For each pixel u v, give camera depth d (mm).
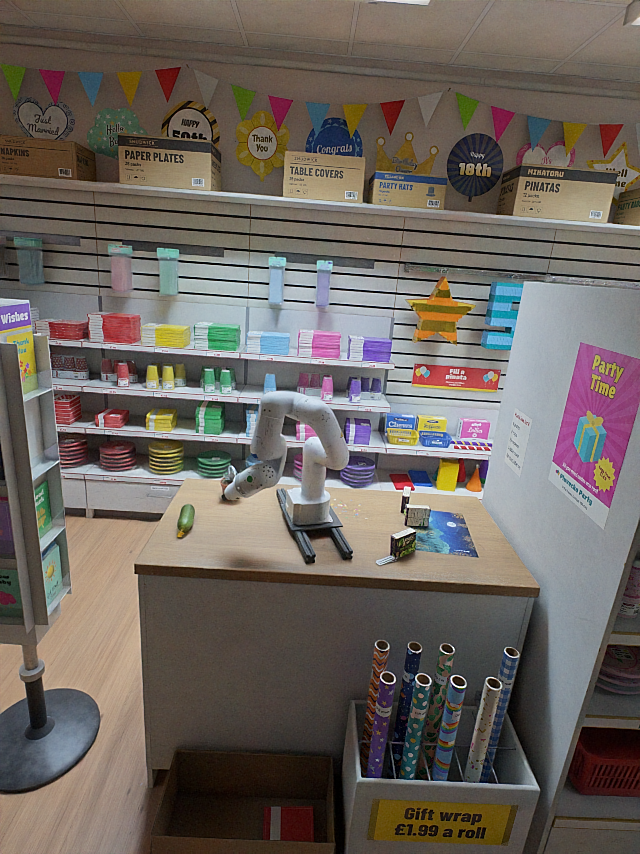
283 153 3012
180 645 1496
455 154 3018
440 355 3392
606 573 1177
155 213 3102
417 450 3237
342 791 1567
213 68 2884
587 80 2917
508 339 3170
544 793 1385
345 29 2550
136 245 3157
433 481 3503
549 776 1366
